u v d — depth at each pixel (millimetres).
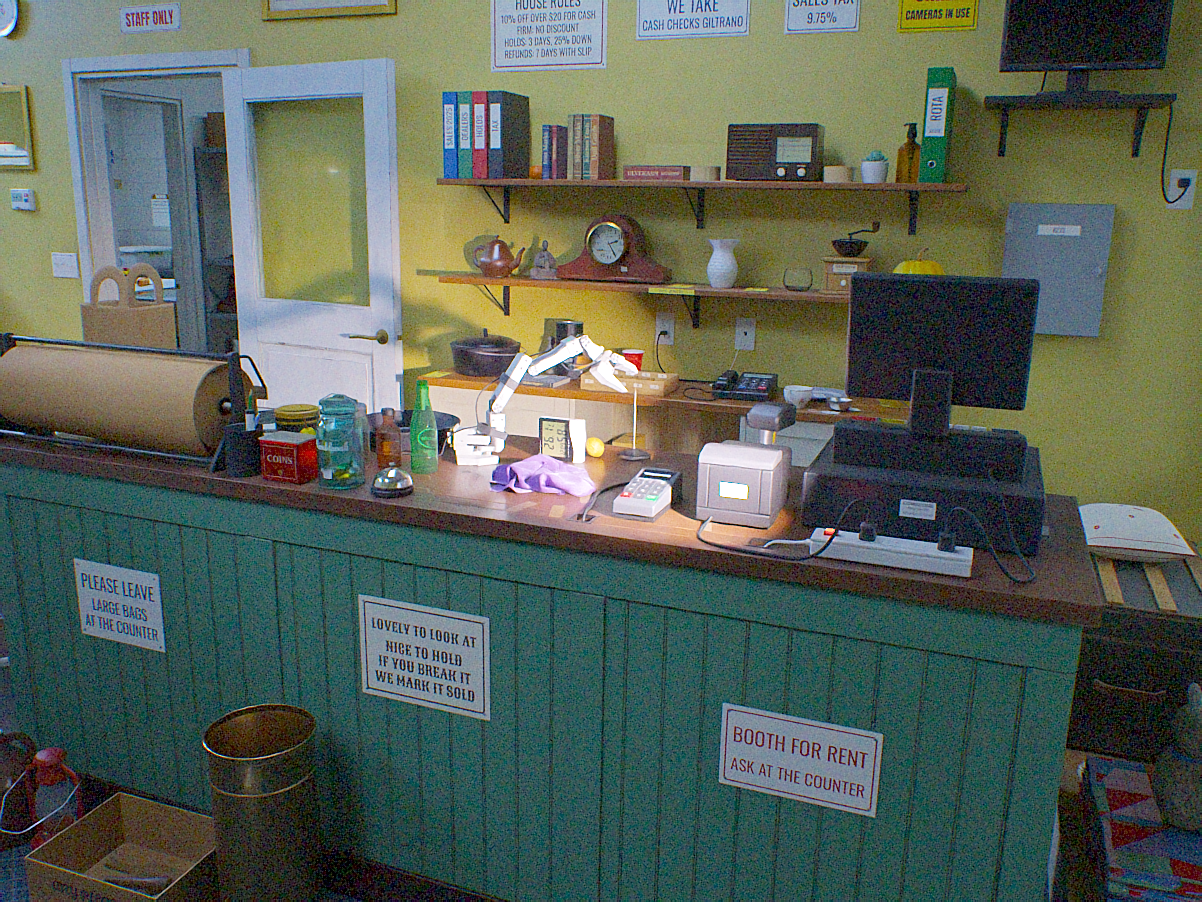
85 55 4404
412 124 3883
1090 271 3061
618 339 3758
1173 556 2428
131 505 2236
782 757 1776
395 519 1957
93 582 2341
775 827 1816
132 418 2201
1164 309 3068
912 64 3184
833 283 3224
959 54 3128
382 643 2057
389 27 3831
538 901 2056
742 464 1816
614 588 1825
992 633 1590
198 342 5998
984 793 1657
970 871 1695
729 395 3306
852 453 1883
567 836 1986
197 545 2195
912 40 3169
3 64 4593
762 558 1692
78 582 2360
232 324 6257
